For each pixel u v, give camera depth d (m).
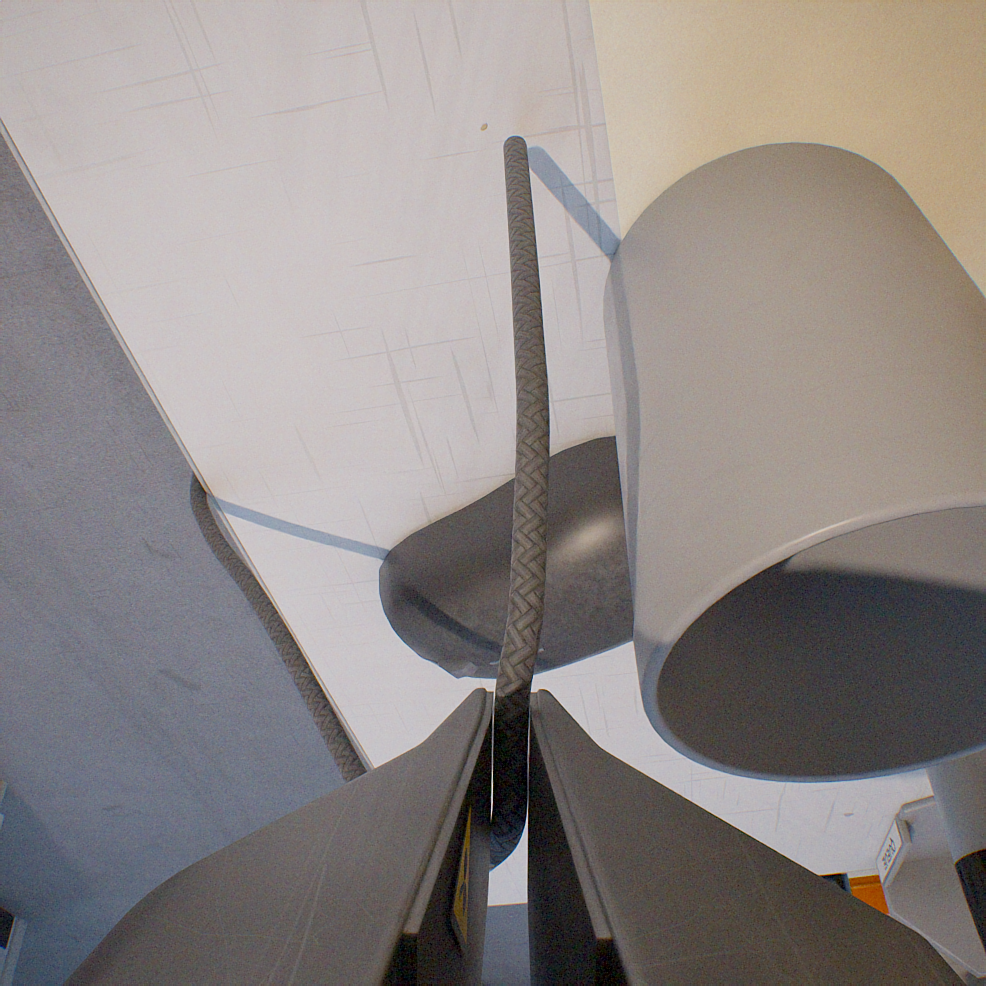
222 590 1.515
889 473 0.113
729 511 0.124
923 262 0.147
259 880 0.064
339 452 0.242
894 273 0.142
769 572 0.195
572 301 0.208
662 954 0.055
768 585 0.193
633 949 0.055
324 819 0.076
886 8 0.159
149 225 0.191
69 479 1.311
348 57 0.166
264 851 0.069
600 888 0.064
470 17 0.161
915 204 0.176
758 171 0.169
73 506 1.354
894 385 0.123
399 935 0.058
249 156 0.180
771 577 0.194
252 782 2.059
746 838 0.073
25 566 1.460
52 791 2.096
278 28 0.161
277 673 1.710
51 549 1.429
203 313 0.208
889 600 0.183
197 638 1.620
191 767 2.001
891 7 0.159
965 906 0.450
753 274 0.150
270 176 0.183
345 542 0.270
